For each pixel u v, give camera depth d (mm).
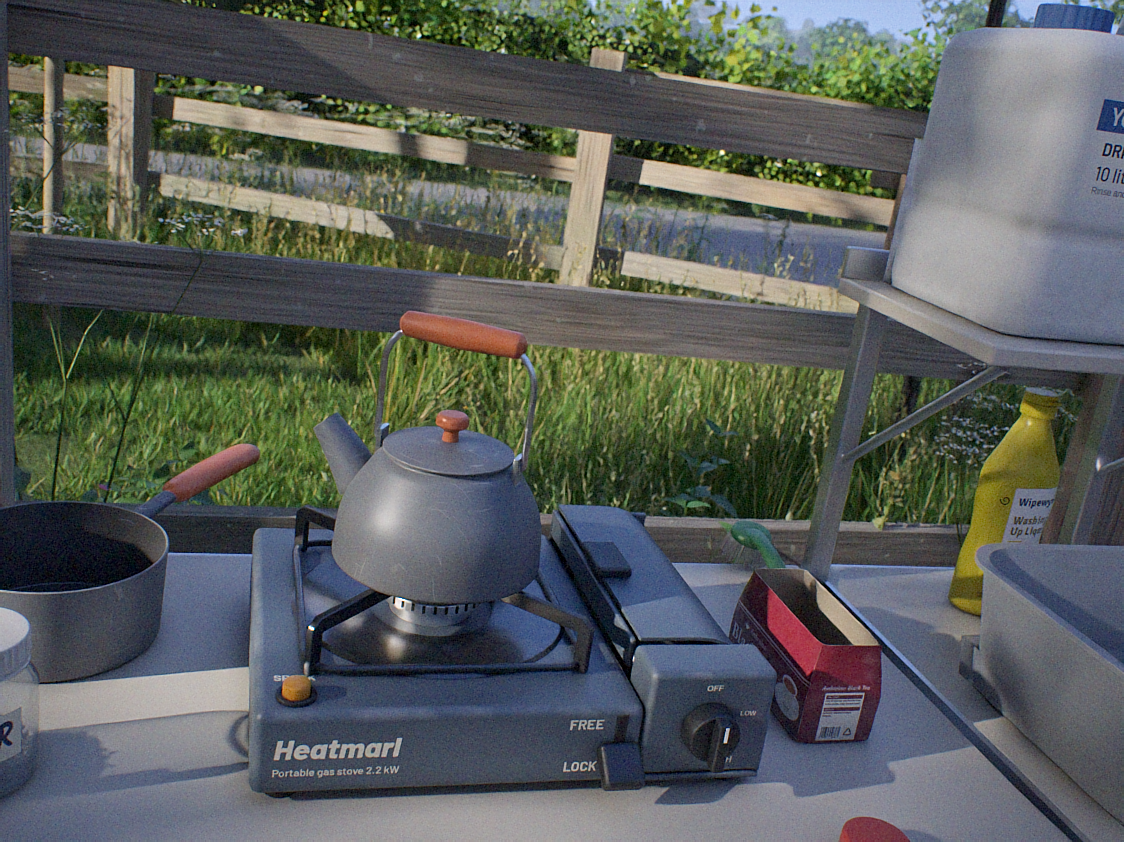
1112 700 794
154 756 721
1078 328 898
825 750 837
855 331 1067
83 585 909
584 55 10683
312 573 844
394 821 694
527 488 799
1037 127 857
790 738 846
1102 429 1162
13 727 654
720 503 2049
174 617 888
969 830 768
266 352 4231
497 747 717
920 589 1144
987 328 917
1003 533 1075
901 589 1138
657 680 733
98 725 744
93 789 683
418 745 702
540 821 714
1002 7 2986
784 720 856
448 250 5344
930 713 911
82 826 652
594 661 783
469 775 719
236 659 843
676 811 743
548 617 770
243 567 984
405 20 10418
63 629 768
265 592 811
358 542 754
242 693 802
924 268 985
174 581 943
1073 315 892
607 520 960
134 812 669
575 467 2885
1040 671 869
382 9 10317
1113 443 1167
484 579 750
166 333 4285
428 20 10542
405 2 10522
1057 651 848
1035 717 878
